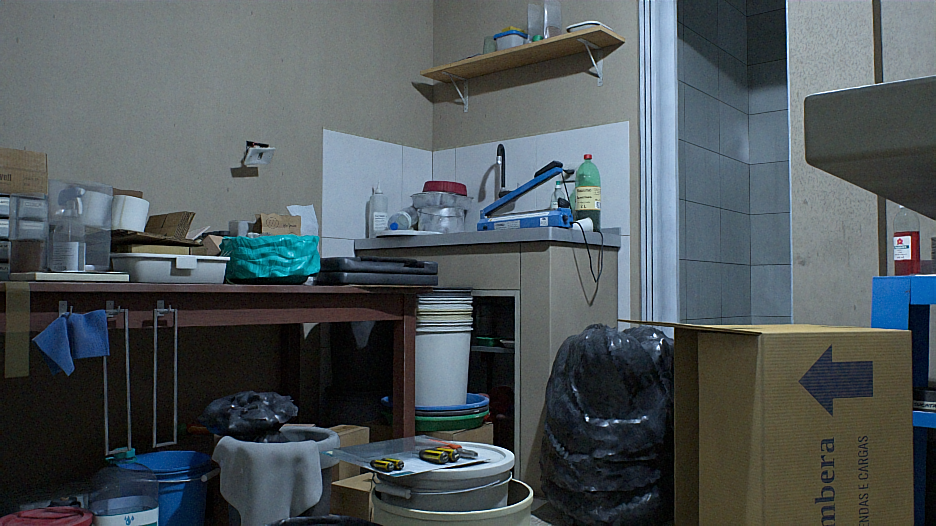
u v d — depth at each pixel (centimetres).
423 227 347.6
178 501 204.5
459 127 369.7
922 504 229.3
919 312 229.9
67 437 244.5
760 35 450.9
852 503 182.4
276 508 187.0
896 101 24.2
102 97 255.9
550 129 335.1
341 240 333.9
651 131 306.6
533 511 254.4
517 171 345.3
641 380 226.5
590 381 229.9
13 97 234.6
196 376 280.0
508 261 284.9
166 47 274.0
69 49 247.9
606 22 318.6
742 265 440.5
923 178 28.7
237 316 210.5
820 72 262.4
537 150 338.6
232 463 190.1
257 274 214.1
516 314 281.2
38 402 238.1
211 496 246.1
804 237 264.1
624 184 309.9
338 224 332.8
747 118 452.9
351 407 296.0
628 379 225.5
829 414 181.6
